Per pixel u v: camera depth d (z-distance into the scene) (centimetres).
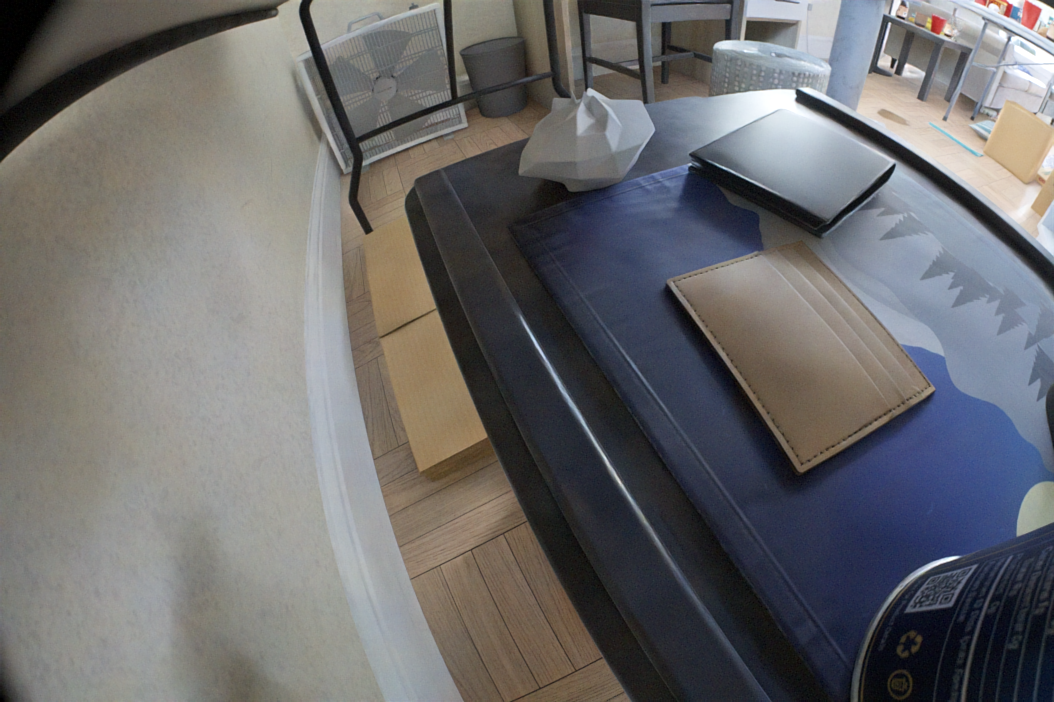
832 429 14.0
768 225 20.5
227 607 19.9
